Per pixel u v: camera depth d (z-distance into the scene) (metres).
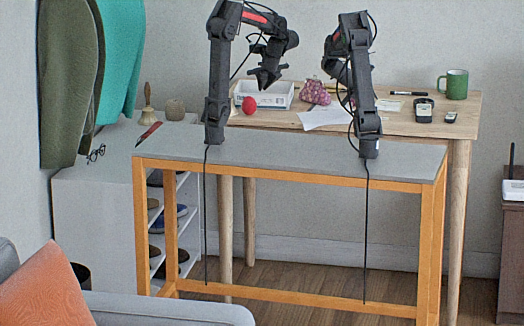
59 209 4.083
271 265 4.867
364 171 3.651
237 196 4.860
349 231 4.810
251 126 4.232
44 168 3.986
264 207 4.851
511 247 4.260
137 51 4.402
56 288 2.978
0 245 3.104
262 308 4.515
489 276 4.736
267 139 3.929
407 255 4.778
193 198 4.818
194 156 3.780
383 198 4.734
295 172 3.698
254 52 4.092
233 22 3.787
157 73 4.755
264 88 4.133
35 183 3.965
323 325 4.388
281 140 3.919
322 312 4.483
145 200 3.891
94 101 4.052
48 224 4.104
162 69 4.745
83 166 4.161
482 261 4.721
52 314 2.943
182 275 4.676
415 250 4.764
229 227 4.367
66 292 3.008
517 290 4.309
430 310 4.031
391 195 4.723
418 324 3.751
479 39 4.450
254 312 4.485
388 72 4.562
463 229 4.616
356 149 3.732
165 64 4.736
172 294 4.280
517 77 4.468
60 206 4.078
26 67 3.826
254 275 4.781
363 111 3.736
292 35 4.044
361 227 4.794
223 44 3.799
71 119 3.968
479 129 4.563
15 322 2.819
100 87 4.027
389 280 4.734
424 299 3.717
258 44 4.115
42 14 3.856
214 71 3.834
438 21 4.460
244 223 4.797
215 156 3.779
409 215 4.735
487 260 4.715
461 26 4.448
